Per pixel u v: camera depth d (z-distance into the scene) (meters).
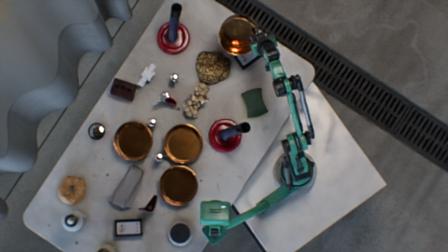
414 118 4.374
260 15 4.407
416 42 4.400
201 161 3.608
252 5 4.406
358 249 4.326
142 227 3.565
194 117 3.583
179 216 3.592
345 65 4.390
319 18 4.404
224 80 3.632
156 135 3.614
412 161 4.358
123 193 3.556
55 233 3.583
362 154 3.769
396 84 4.384
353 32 4.400
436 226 4.337
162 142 3.612
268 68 3.370
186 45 3.616
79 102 4.364
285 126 3.774
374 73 4.387
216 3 3.654
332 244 4.327
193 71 3.634
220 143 3.598
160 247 3.583
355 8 4.409
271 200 3.664
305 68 3.639
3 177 4.335
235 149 3.613
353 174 3.763
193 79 3.631
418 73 4.389
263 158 3.764
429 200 4.346
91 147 3.608
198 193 3.599
